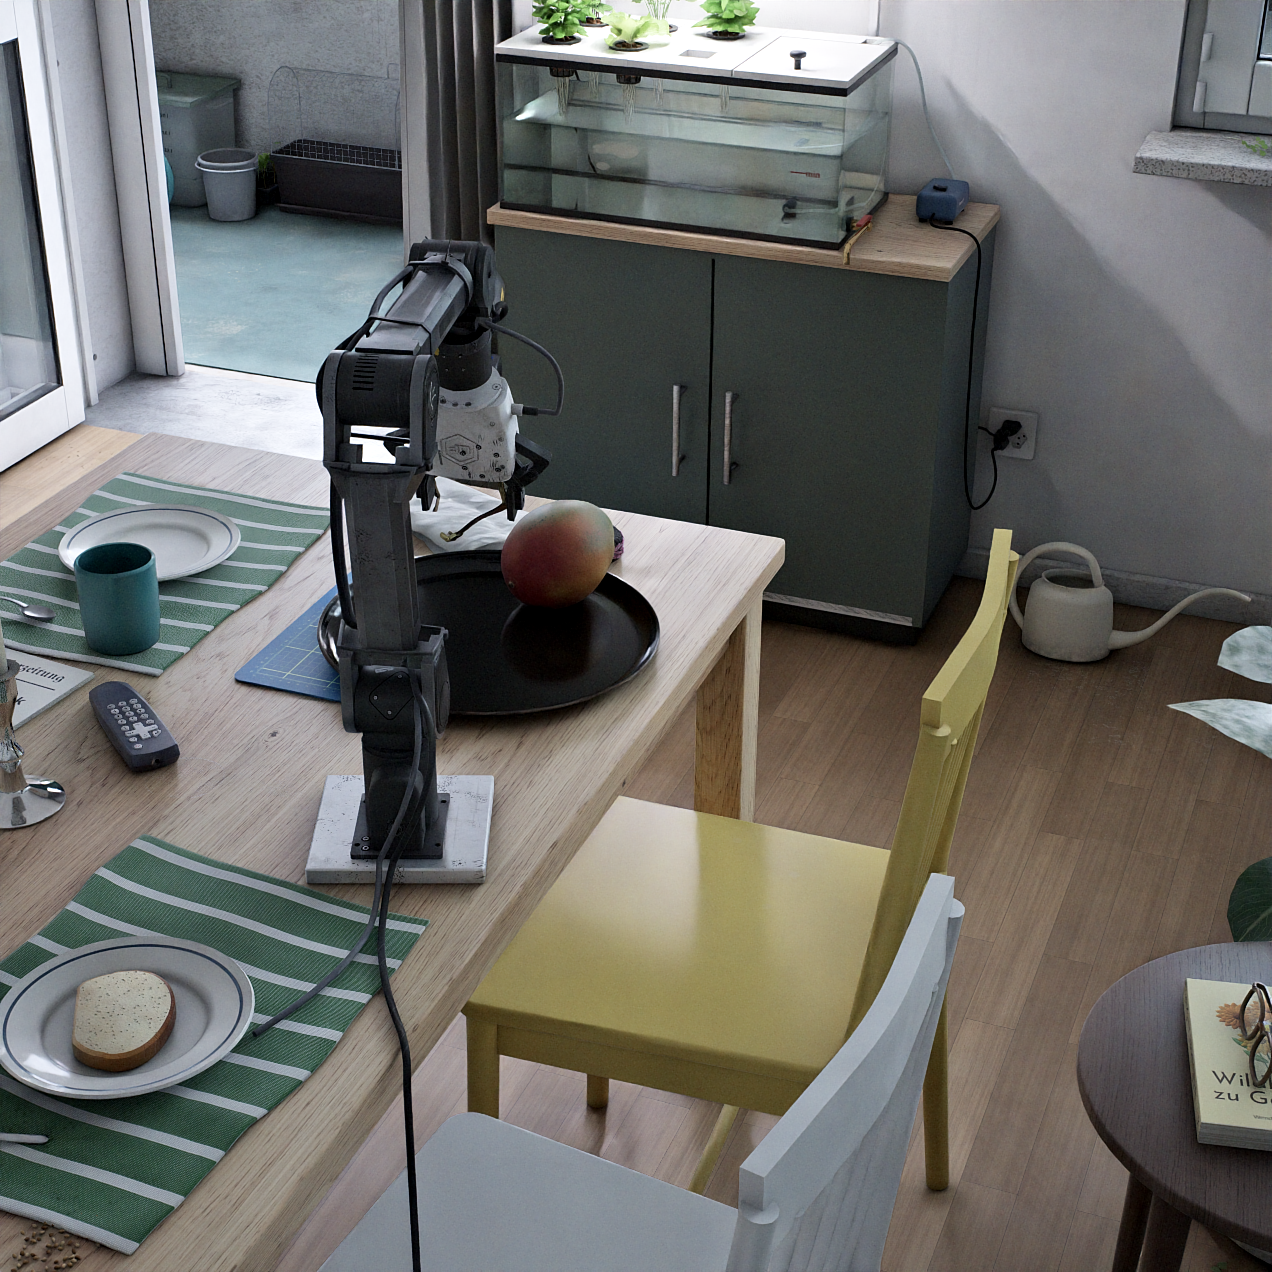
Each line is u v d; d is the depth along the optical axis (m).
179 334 4.913
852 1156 1.576
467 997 1.906
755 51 3.552
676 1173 2.645
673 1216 1.937
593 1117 2.733
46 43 4.412
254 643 2.260
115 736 2.053
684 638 2.276
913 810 1.950
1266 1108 1.966
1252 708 2.480
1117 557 3.965
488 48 3.800
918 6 3.655
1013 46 3.627
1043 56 3.617
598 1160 2.000
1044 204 3.726
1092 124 3.637
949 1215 2.585
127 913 1.832
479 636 2.267
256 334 5.194
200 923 1.820
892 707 3.649
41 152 4.393
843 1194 1.600
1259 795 3.414
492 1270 1.878
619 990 2.224
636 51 3.546
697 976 2.246
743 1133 2.709
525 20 3.731
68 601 2.337
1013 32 3.617
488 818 1.939
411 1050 1.701
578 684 2.184
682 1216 1.937
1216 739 3.564
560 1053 2.221
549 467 3.905
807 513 3.755
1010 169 3.721
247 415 4.747
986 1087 2.790
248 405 4.798
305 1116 1.610
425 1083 2.789
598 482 3.881
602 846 2.458
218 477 2.632
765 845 2.462
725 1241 1.910
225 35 6.100
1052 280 3.780
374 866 1.870
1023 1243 2.545
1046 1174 2.648
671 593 2.367
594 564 2.290
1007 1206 2.599
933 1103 2.562
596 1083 2.730
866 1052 1.480
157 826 1.953
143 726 2.064
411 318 1.813
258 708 2.141
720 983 2.236
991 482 3.990
